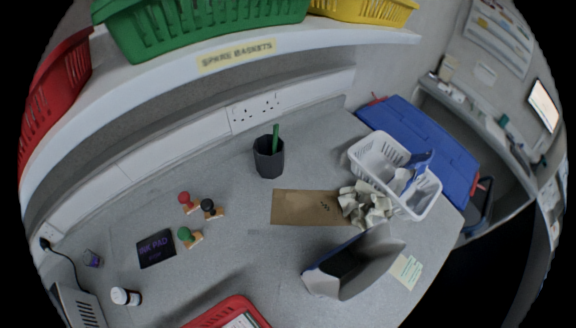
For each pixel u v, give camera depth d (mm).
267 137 479
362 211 431
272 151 486
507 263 332
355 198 465
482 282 402
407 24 585
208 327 274
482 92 969
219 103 369
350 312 315
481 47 779
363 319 303
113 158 272
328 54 501
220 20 147
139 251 340
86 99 100
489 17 532
